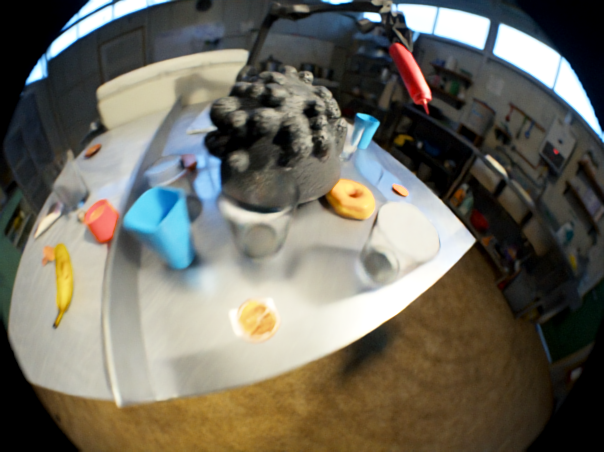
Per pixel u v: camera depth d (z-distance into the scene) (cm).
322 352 18.7
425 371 83.9
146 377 11.9
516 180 117.0
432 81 169.1
